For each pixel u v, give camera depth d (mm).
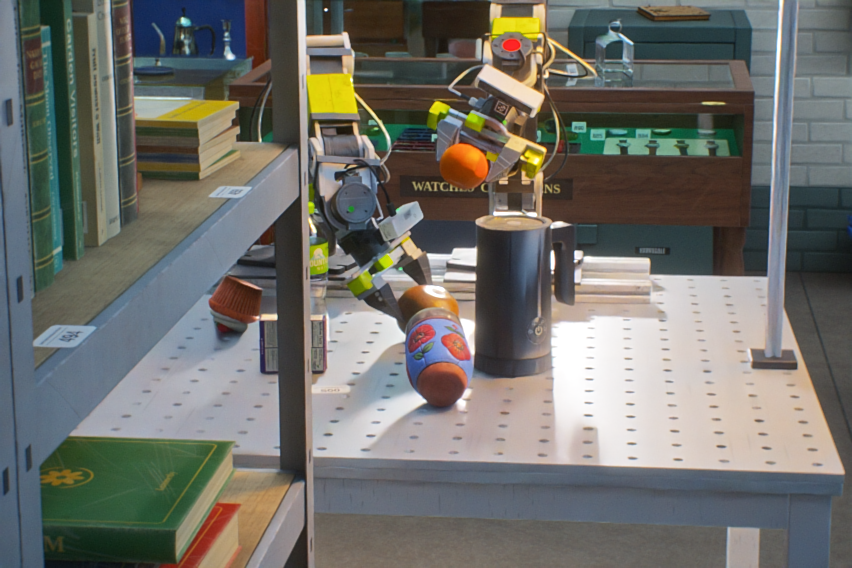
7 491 1040
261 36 5988
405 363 2480
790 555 2104
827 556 2100
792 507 2091
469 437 2182
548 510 2119
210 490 1668
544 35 2571
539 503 2119
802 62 6273
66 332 1204
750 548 2988
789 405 2301
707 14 5902
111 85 1467
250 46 6000
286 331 1966
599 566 3910
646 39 5769
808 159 6344
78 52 1414
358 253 2585
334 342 2593
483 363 2434
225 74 4861
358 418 2252
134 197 1535
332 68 2656
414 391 2358
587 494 2111
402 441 2168
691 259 5913
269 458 2125
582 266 2922
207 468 1679
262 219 1717
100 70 1445
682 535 4080
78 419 1176
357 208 2514
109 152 1467
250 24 5984
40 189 1301
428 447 2147
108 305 1279
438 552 3984
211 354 2525
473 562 3931
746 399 2324
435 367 2265
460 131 2516
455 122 2502
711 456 2117
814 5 6227
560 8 6330
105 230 1463
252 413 2273
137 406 2303
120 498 1606
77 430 2214
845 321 5809
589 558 3952
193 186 1685
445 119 2503
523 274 2390
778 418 2251
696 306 2767
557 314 2724
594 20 5934
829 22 6232
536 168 2497
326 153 2576
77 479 1653
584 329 2644
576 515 2118
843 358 5413
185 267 1436
